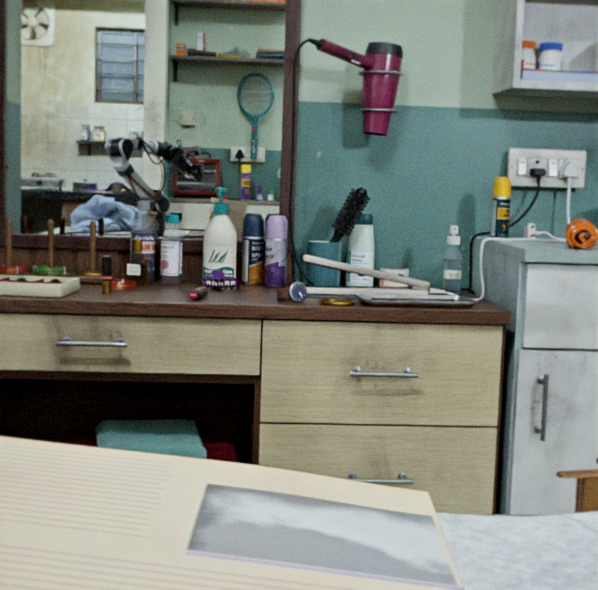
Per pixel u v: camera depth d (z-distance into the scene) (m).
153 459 0.322
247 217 2.316
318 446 2.018
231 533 0.269
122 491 0.290
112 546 0.250
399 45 2.290
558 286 2.015
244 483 0.309
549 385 2.036
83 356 1.967
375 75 2.279
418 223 2.431
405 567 0.263
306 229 2.415
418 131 2.407
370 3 2.366
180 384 2.412
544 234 2.454
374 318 1.982
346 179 2.408
